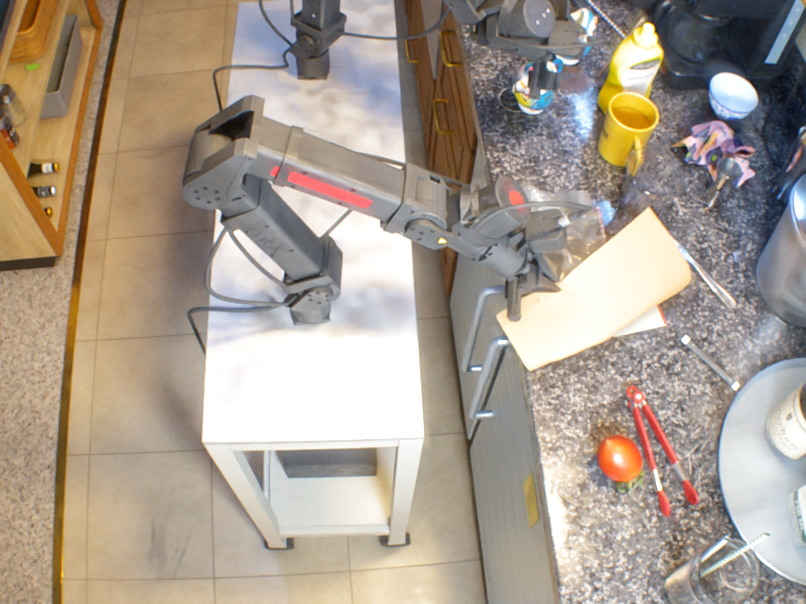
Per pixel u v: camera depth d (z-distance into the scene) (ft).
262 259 4.024
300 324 3.847
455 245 3.210
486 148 4.221
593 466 3.411
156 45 8.659
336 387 3.711
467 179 5.337
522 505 4.276
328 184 2.870
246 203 2.981
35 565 5.915
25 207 6.260
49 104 7.454
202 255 7.342
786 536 3.244
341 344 3.815
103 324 6.975
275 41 4.769
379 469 5.705
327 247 3.496
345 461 5.388
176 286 7.180
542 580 3.851
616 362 3.651
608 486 3.368
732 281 3.879
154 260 7.304
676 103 4.446
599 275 3.547
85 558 5.973
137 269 7.254
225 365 3.746
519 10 3.236
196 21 8.854
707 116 4.411
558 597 3.156
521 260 3.324
